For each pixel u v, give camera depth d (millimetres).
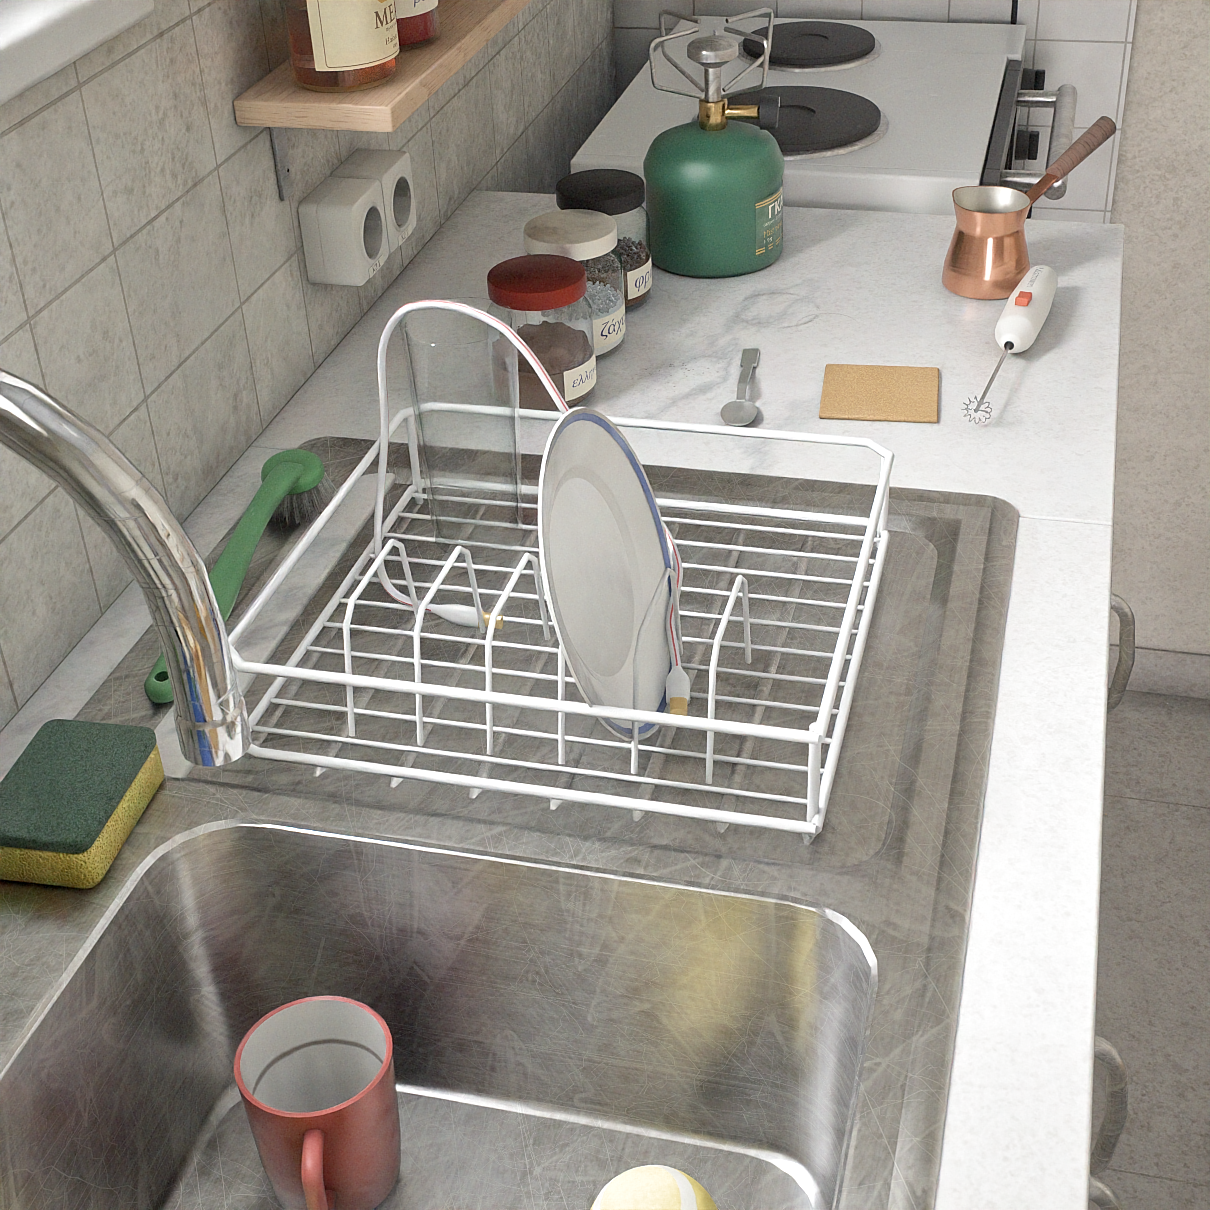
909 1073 752
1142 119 2022
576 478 928
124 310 1070
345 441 1252
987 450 1208
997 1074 753
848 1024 849
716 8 2066
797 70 1852
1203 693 2421
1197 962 2014
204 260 1163
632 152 1669
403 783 941
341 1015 917
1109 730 2375
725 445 1230
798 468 1199
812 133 1655
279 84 1199
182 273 1136
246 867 927
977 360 1324
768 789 924
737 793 900
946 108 1735
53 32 939
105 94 1023
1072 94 1799
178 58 1101
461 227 1595
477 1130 952
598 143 1694
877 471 1190
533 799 925
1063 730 948
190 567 586
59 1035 820
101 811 873
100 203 1030
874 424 1247
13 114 937
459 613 1037
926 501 1150
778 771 936
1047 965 805
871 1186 705
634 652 961
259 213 1235
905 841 876
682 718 856
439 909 909
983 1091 746
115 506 570
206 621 595
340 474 1216
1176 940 2045
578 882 875
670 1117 941
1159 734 2364
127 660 1035
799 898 846
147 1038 898
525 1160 934
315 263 1317
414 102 1189
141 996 890
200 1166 940
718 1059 910
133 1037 884
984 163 1626
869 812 905
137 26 1049
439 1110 964
